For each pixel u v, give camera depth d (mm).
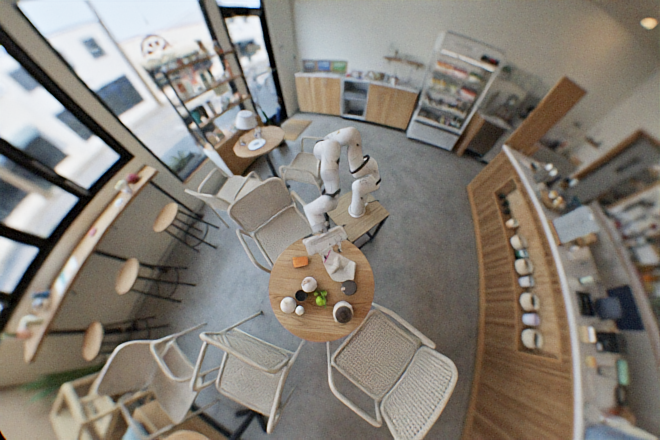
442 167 2370
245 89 1805
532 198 935
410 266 1503
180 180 1417
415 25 1507
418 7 1278
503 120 1910
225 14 986
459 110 2133
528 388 444
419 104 2137
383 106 2534
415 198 1978
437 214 1853
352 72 2374
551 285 620
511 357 674
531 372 488
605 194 1437
